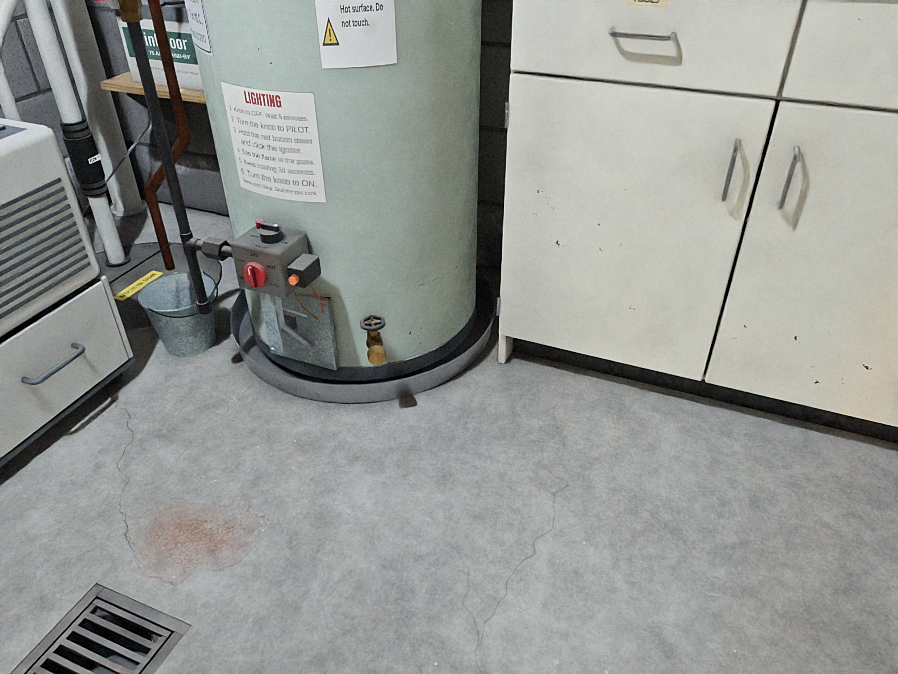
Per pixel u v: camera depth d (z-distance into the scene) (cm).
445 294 152.2
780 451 140.4
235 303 176.4
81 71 205.4
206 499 131.5
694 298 133.9
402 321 148.5
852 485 132.9
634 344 144.8
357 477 135.7
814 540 122.6
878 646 106.6
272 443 143.6
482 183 186.4
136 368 164.4
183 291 172.7
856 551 120.7
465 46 127.7
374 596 114.4
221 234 219.7
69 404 144.8
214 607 113.0
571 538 123.5
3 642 108.4
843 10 100.3
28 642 108.4
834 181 113.0
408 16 115.1
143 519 127.8
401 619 111.0
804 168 113.7
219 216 230.2
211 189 226.4
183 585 116.4
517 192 136.5
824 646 106.7
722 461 138.3
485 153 181.3
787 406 147.1
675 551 121.0
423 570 118.4
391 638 108.4
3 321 126.8
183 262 205.9
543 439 143.8
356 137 123.2
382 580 116.9
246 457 140.4
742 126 114.0
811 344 129.6
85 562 120.3
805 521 126.0
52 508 130.1
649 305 138.5
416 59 119.8
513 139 130.8
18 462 139.8
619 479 134.7
